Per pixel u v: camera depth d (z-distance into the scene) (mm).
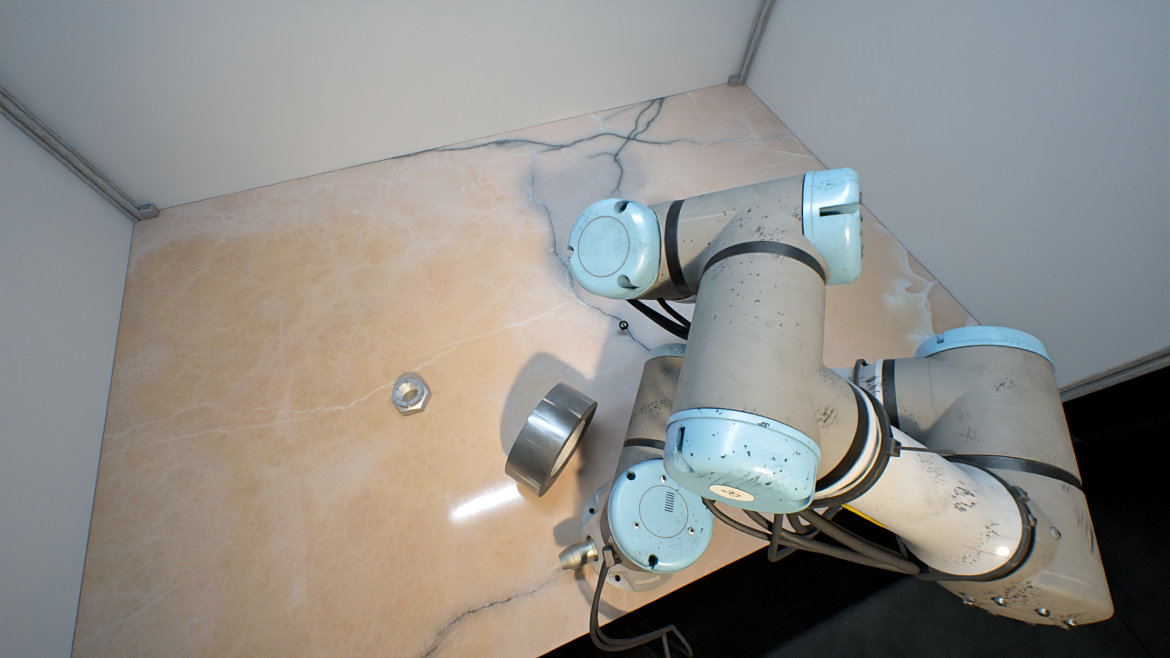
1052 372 285
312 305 695
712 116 968
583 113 955
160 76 635
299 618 489
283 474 565
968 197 669
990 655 1206
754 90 1011
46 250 590
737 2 875
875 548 238
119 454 573
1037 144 574
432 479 567
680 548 349
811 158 906
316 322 680
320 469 570
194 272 722
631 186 850
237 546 523
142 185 745
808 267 207
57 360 556
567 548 487
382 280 723
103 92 626
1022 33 555
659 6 823
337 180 838
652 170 875
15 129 604
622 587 492
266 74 681
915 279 753
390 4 666
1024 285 636
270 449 581
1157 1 451
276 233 768
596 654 1185
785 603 1256
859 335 693
